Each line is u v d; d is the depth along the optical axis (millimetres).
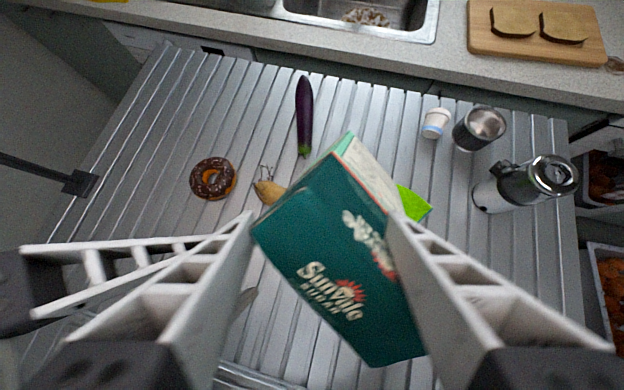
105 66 1115
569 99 586
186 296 61
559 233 465
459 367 54
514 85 591
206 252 82
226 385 378
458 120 556
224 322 74
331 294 95
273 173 530
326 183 100
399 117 578
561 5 638
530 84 577
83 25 882
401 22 891
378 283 87
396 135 562
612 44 608
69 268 476
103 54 1026
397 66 632
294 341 421
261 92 604
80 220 510
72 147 1331
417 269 76
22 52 1047
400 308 88
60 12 850
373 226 114
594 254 1142
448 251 77
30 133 1141
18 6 882
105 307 450
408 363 414
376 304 90
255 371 403
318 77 613
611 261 1208
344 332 102
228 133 567
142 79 632
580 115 663
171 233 493
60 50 1091
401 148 538
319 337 421
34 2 783
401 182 511
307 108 534
